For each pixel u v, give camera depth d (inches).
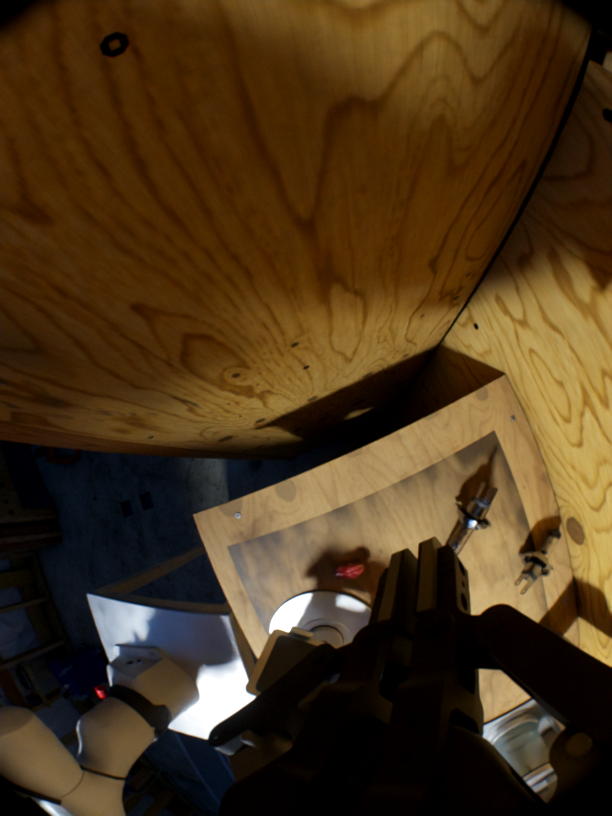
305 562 10.92
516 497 9.54
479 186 4.58
